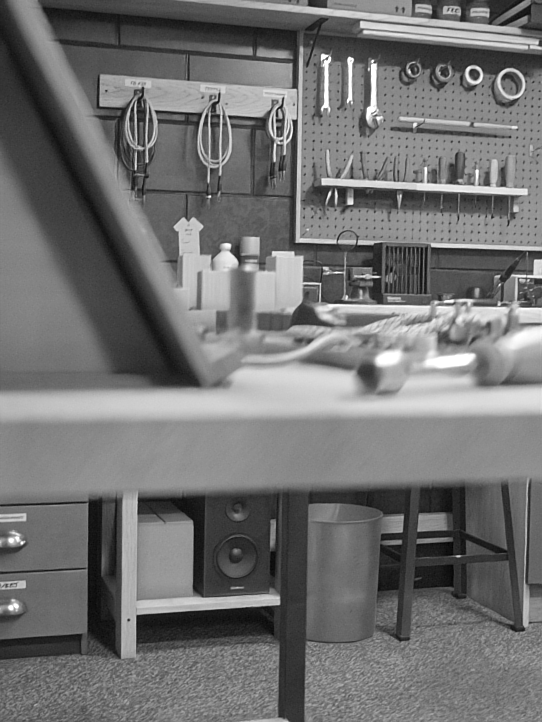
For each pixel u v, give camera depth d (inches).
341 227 131.11
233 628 119.48
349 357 26.39
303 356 27.60
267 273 59.22
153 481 15.68
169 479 15.75
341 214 131.02
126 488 15.57
